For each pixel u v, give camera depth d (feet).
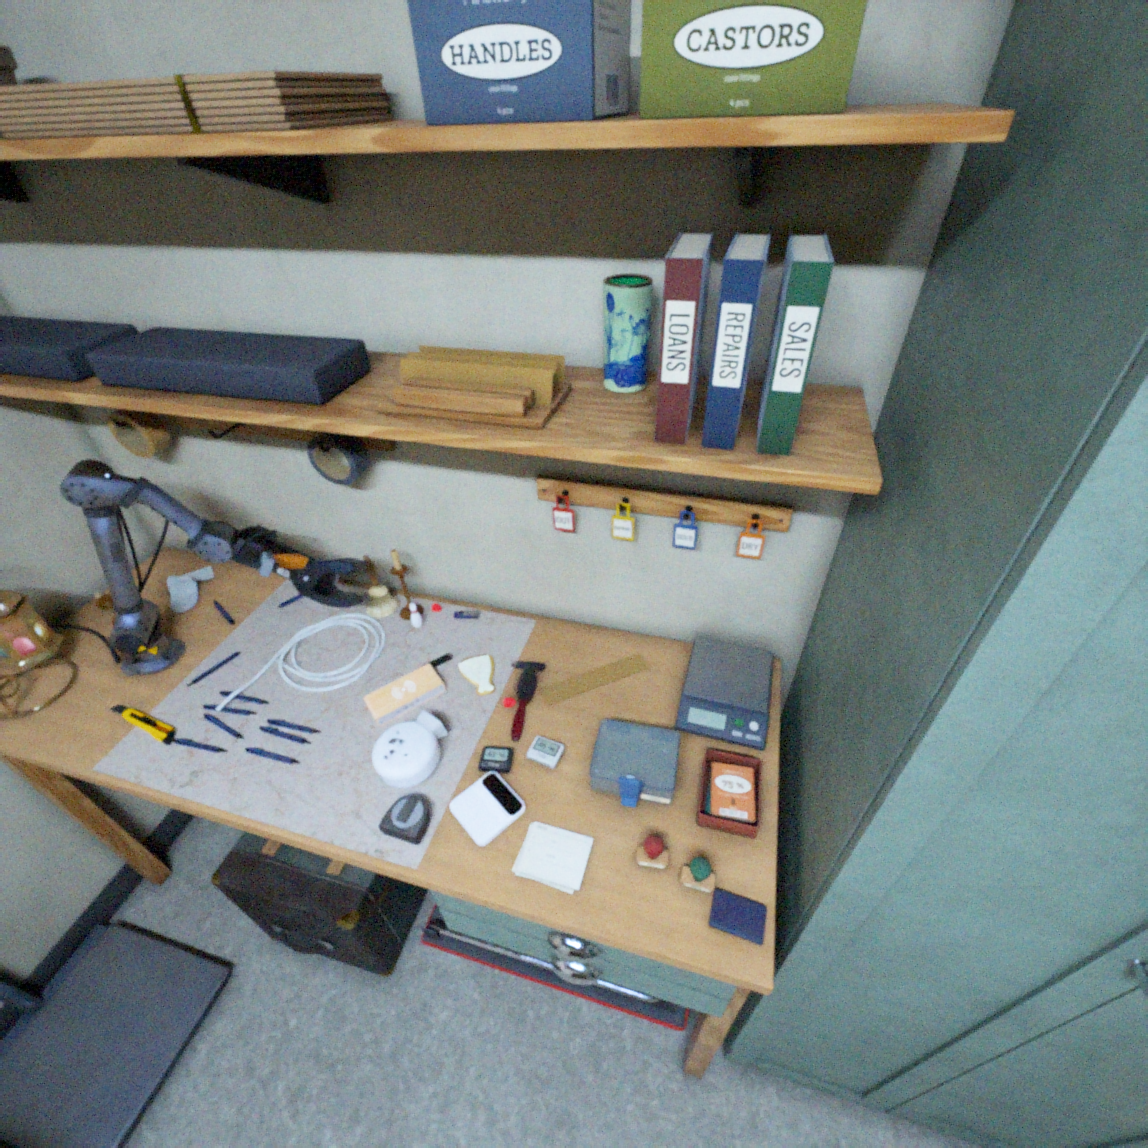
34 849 4.800
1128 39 1.214
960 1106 3.781
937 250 2.343
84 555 4.818
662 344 2.172
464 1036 4.762
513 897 2.943
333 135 1.930
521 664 4.107
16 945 4.781
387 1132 4.332
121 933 5.255
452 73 1.816
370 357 3.365
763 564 3.652
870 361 2.744
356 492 4.261
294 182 2.729
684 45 1.618
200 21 2.629
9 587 4.339
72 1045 4.632
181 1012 4.780
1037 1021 2.651
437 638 4.368
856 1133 4.248
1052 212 1.425
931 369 2.173
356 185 2.891
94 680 4.157
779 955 3.154
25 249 3.708
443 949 4.936
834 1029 3.528
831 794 2.613
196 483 4.710
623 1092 4.464
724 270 1.961
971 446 1.687
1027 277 1.503
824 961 2.885
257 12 2.546
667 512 3.544
